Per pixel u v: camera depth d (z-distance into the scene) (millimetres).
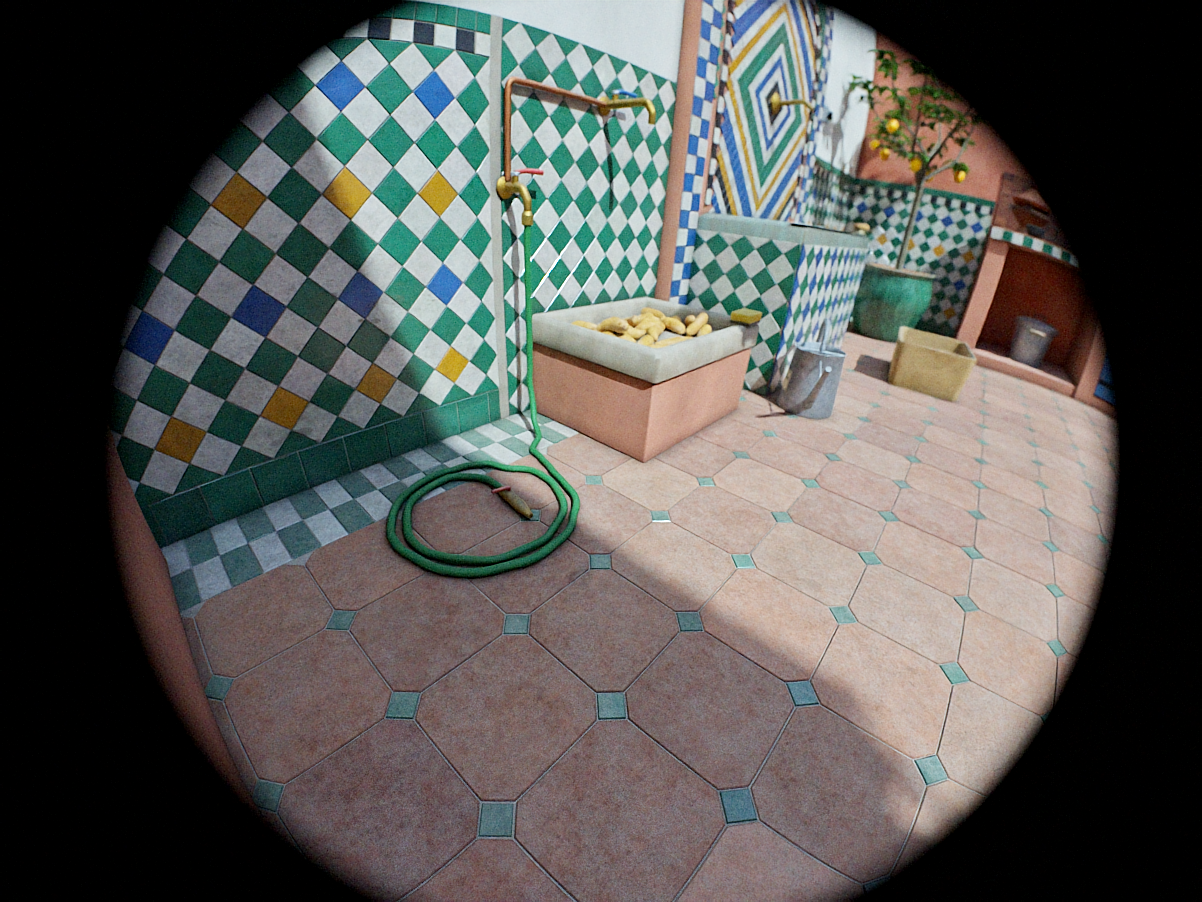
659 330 1289
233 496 813
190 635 583
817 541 912
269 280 728
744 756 526
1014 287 2529
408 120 790
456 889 377
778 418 1460
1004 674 627
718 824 455
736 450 1240
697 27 1173
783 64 1570
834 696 603
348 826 412
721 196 1606
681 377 1111
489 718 549
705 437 1297
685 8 1164
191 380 687
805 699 598
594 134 1144
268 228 692
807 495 1063
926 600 775
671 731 552
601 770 503
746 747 536
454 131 869
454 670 605
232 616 630
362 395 957
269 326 759
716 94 1357
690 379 1153
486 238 1038
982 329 2754
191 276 624
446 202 926
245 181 628
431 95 798
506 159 971
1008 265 2506
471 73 837
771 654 664
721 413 1406
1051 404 1943
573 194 1178
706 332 1289
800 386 1452
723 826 454
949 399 1777
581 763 509
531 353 1164
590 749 525
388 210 841
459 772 486
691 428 1275
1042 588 804
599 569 803
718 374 1274
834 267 1690
